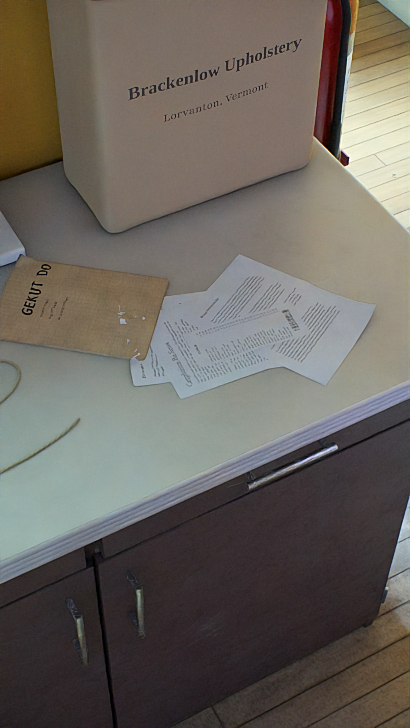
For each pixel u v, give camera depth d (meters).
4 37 1.461
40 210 1.562
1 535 1.204
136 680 1.691
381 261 1.499
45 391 1.341
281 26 1.421
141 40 1.324
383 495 1.682
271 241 1.523
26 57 1.499
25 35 1.475
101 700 1.677
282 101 1.514
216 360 1.374
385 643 2.071
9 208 1.564
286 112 1.533
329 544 1.706
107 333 1.399
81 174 1.542
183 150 1.480
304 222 1.550
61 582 1.383
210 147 1.501
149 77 1.369
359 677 2.025
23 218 1.551
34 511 1.225
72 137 1.514
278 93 1.500
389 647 2.065
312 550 1.689
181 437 1.296
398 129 3.126
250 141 1.534
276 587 1.716
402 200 2.920
